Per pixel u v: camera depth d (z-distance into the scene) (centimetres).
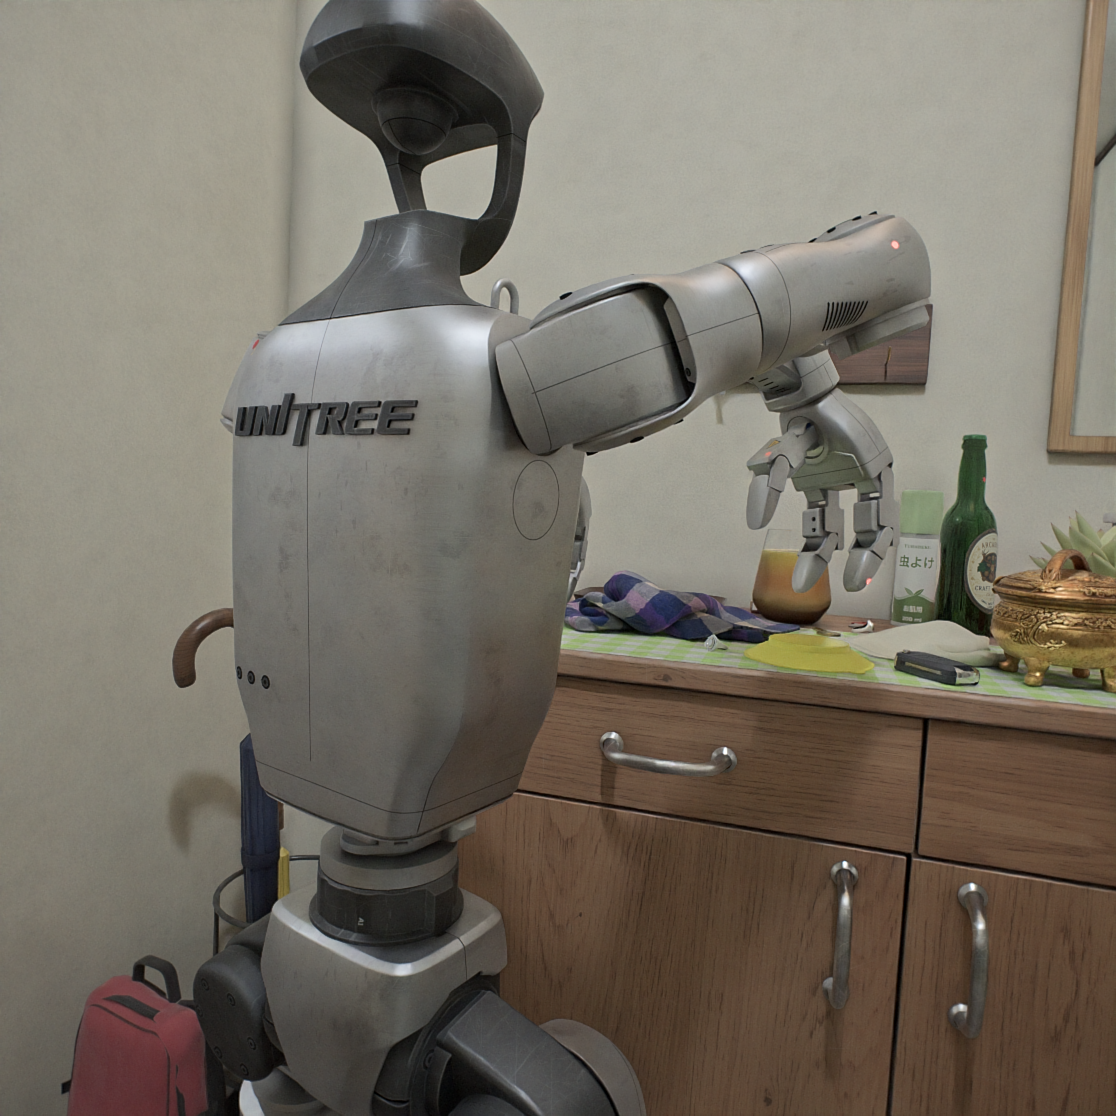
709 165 108.3
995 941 61.2
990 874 61.1
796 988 65.7
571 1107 43.4
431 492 39.6
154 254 102.3
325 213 125.9
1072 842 59.3
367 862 47.4
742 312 40.5
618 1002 70.3
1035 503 98.5
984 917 58.7
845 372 102.9
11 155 83.6
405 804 42.2
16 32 83.2
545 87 114.5
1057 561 64.2
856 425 62.0
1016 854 60.5
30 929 91.9
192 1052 86.2
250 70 116.8
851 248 43.6
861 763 63.5
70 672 94.6
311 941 47.3
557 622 47.1
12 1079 91.0
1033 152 97.0
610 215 112.5
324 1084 46.3
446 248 46.7
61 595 92.8
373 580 41.5
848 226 46.4
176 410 107.6
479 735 42.8
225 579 119.1
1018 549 99.3
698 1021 68.3
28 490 88.0
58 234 89.3
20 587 87.8
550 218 115.1
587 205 113.5
